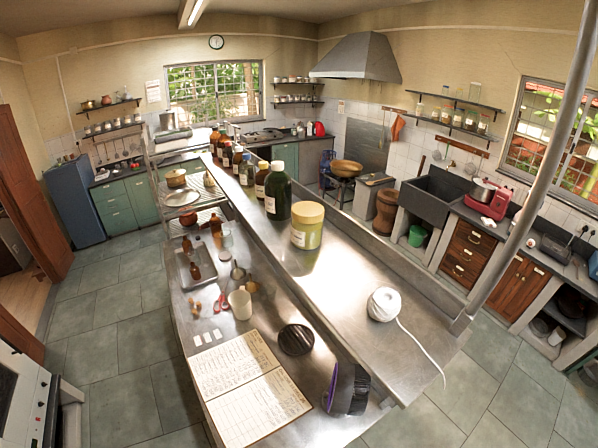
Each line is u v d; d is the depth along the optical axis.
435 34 1.888
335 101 3.706
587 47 0.103
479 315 1.810
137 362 1.410
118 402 1.110
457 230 1.969
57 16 1.268
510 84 1.478
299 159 3.893
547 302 1.324
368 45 2.246
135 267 2.322
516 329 1.513
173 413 1.143
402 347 0.345
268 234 0.621
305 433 0.568
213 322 0.931
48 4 1.023
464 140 2.117
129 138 2.765
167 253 1.301
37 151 1.872
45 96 1.799
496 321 1.718
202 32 2.559
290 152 3.718
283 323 0.950
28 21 1.107
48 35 1.479
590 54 0.104
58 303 1.709
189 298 1.002
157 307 1.901
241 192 0.834
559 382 1.067
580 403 0.872
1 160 1.190
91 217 2.405
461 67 1.825
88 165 2.435
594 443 0.622
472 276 1.905
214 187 1.739
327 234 0.625
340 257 0.548
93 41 1.846
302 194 0.771
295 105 3.961
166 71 2.675
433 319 0.388
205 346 0.828
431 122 2.210
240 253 1.332
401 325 0.373
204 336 0.866
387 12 2.229
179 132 1.595
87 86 2.085
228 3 2.194
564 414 0.859
